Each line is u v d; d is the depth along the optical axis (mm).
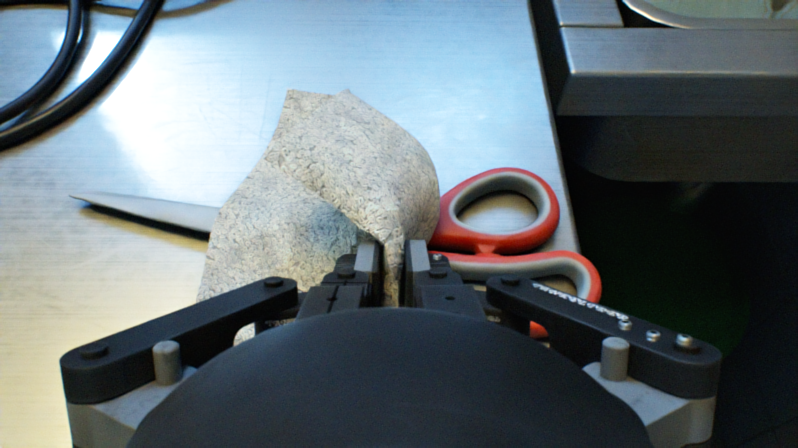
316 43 309
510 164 269
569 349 133
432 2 329
